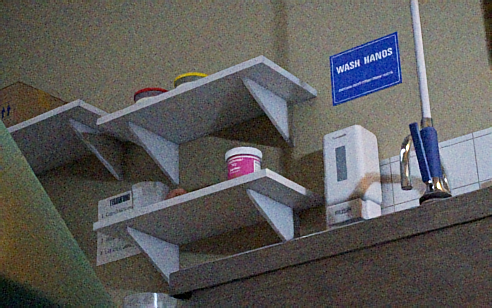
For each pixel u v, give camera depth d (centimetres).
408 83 258.8
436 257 168.1
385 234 174.5
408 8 266.2
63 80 341.0
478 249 164.1
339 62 273.9
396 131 256.4
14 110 313.0
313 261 182.2
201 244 282.6
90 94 330.5
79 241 311.8
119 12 334.9
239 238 275.3
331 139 255.0
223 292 192.0
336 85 272.0
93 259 305.8
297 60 283.1
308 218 263.9
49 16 356.7
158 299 285.5
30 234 22.8
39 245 22.8
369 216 245.3
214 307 192.1
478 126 243.1
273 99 271.3
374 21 271.5
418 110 254.5
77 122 299.7
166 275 279.4
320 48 279.6
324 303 178.1
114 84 325.2
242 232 275.4
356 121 264.7
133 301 290.9
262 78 264.8
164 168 291.4
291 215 262.8
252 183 248.5
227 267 192.5
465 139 243.6
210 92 270.9
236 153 261.7
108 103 324.0
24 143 312.3
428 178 199.2
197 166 292.7
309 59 280.6
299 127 275.2
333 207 247.4
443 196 197.7
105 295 25.8
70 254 24.8
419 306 167.1
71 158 323.0
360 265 176.2
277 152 276.9
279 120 270.8
